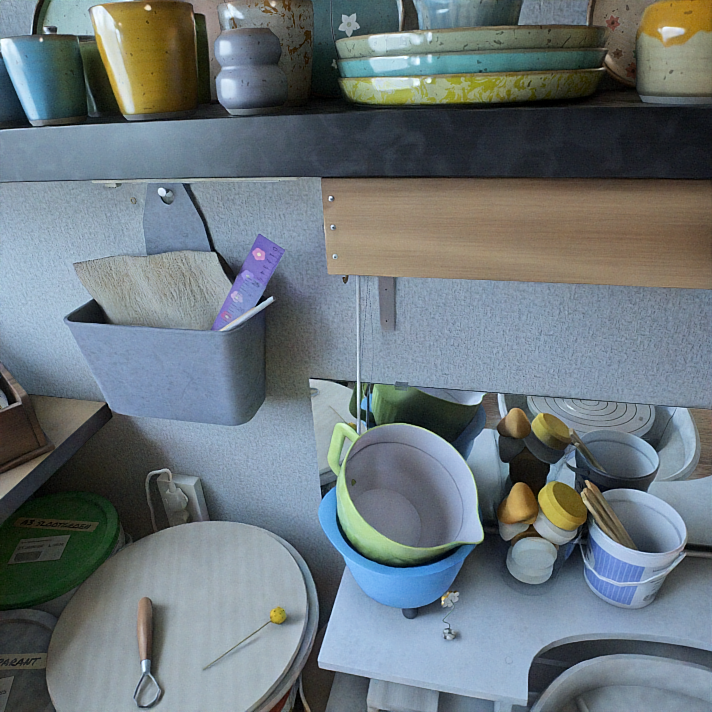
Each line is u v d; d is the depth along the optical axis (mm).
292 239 765
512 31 376
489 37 379
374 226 478
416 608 774
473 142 413
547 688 707
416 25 605
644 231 429
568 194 429
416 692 767
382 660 726
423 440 816
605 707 721
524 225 449
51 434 917
